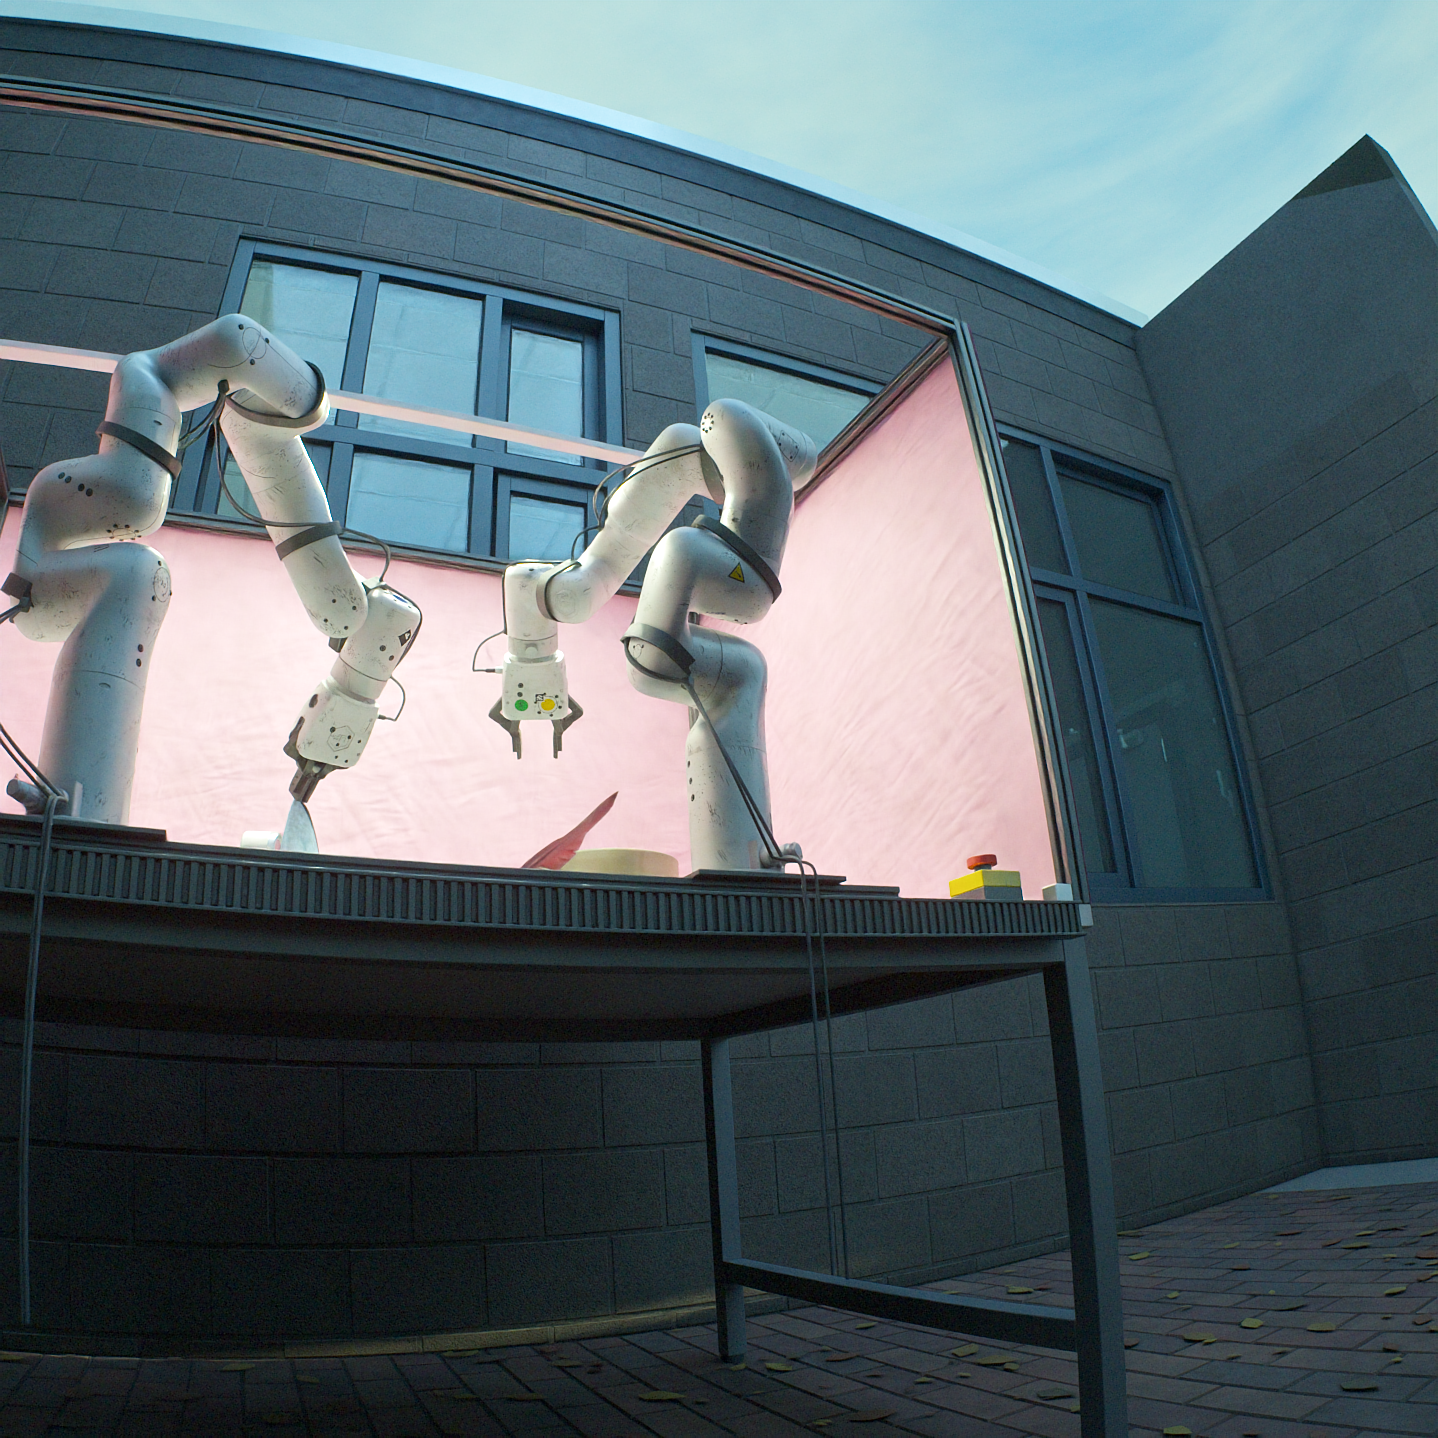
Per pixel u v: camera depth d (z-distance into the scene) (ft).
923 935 3.561
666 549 3.798
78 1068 6.089
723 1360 6.013
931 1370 5.348
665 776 7.515
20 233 7.902
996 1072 9.134
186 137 9.042
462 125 10.660
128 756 2.876
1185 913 10.936
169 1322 5.726
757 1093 8.105
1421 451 10.342
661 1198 7.479
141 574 2.987
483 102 10.920
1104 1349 3.442
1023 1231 8.641
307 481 3.914
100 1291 5.610
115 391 3.153
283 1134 6.534
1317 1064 11.028
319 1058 6.831
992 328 13.374
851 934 3.428
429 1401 5.168
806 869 6.239
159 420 3.166
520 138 10.957
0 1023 5.957
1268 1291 5.694
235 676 6.335
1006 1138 8.920
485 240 10.128
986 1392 4.793
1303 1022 11.275
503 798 6.886
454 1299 6.582
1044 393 13.336
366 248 9.458
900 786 5.499
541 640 4.878
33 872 2.372
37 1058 5.984
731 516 3.921
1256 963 11.216
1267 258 12.506
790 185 12.586
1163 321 14.447
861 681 5.931
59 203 8.175
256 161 9.294
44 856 2.324
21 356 4.796
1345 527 11.403
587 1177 7.305
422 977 4.264
